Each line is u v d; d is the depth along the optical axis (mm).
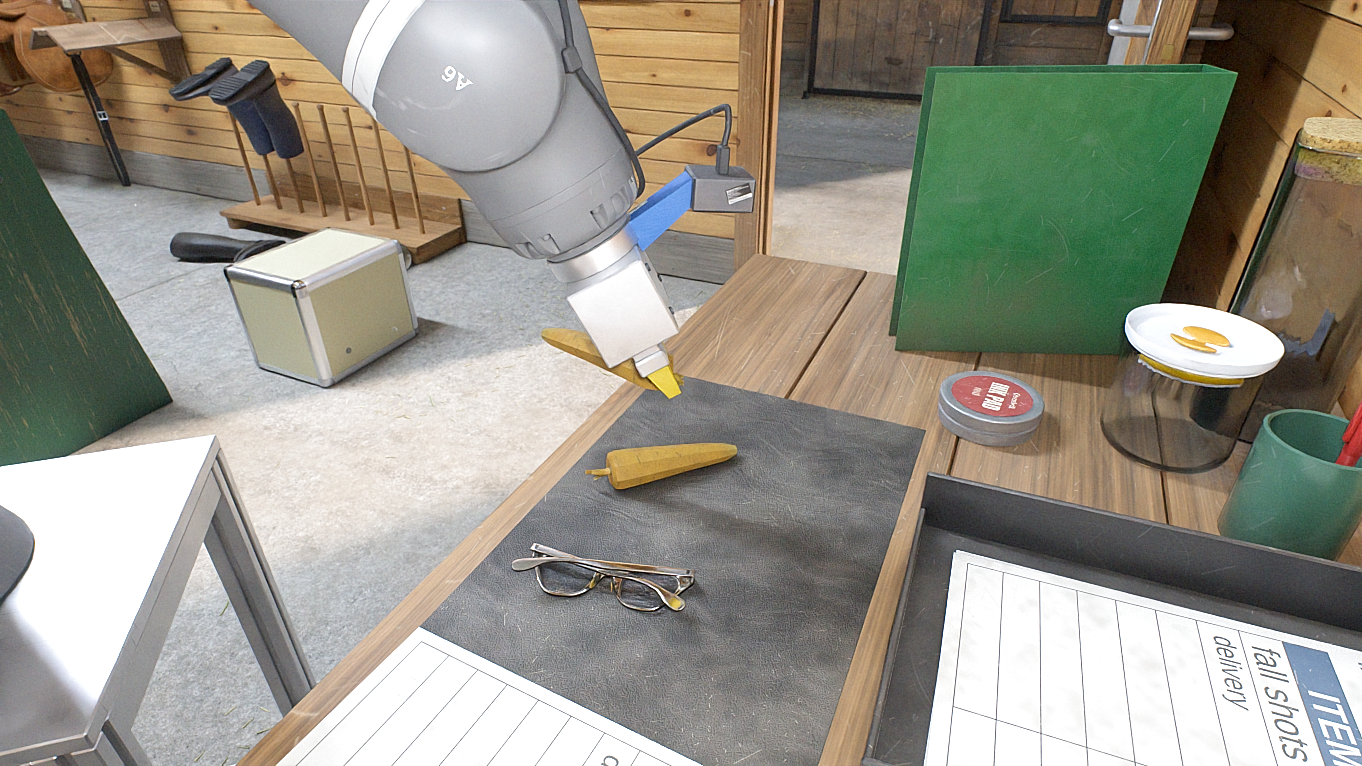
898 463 675
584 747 443
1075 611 518
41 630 601
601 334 496
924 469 668
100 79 3641
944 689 466
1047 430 717
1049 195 754
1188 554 524
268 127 3173
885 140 4798
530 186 443
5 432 1827
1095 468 666
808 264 1078
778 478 658
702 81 2519
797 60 5985
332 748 444
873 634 512
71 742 522
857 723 455
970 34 5321
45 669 569
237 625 1478
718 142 2601
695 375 813
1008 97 710
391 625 523
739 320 926
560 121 426
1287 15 1256
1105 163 735
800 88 6068
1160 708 453
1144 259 781
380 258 2308
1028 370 814
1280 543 544
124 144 3996
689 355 851
